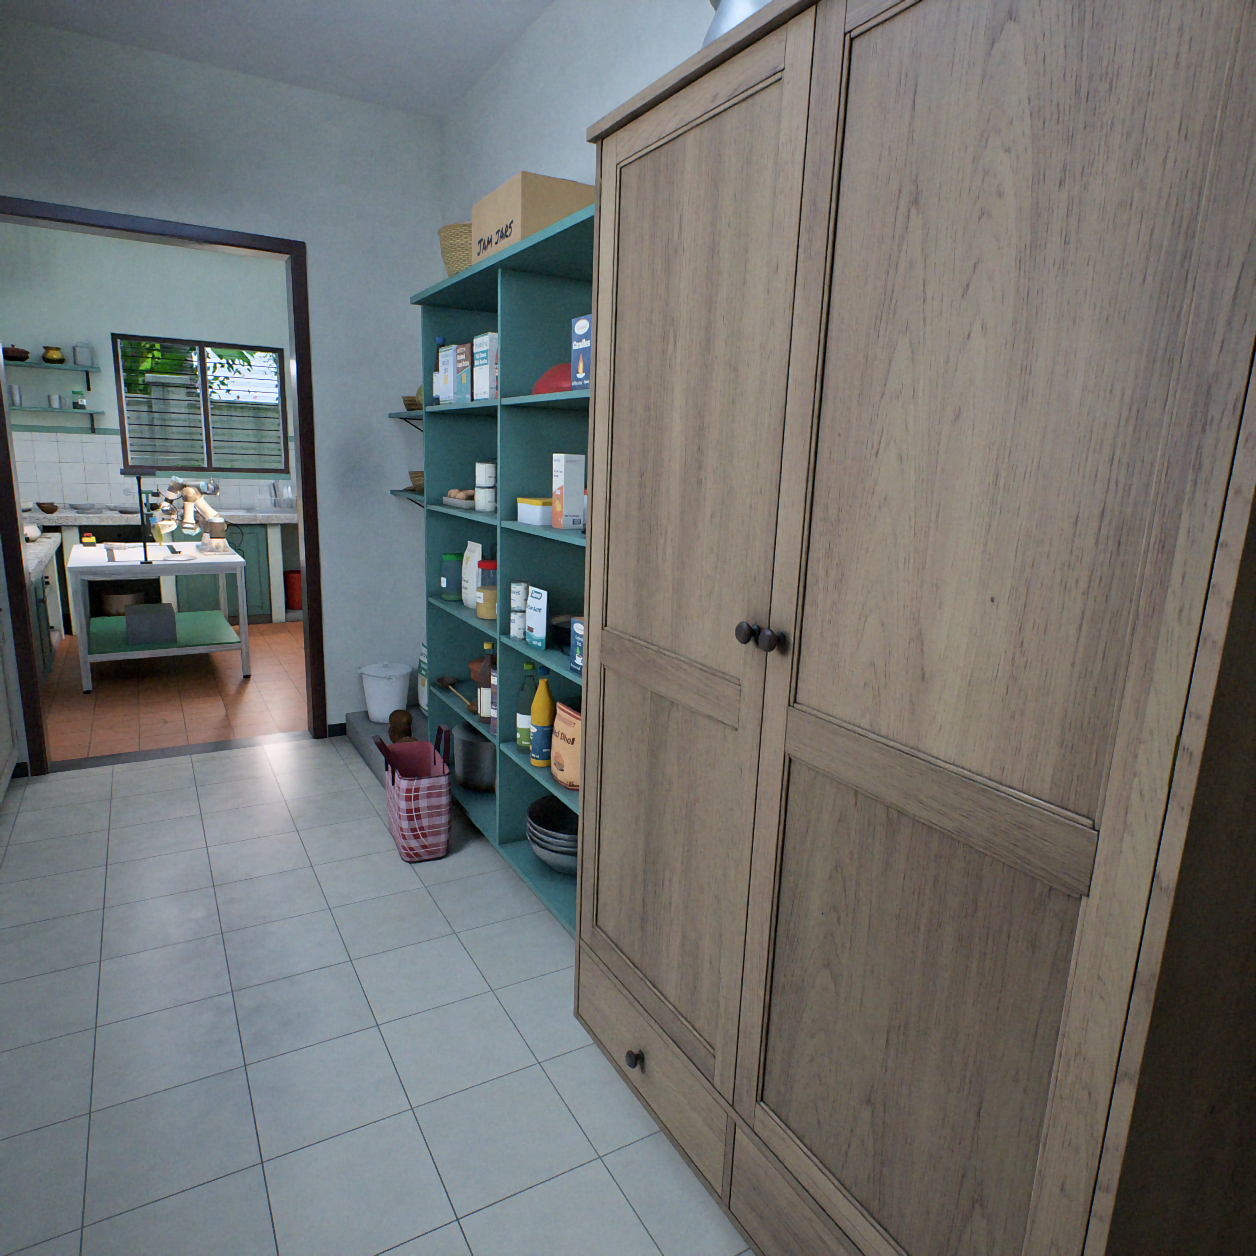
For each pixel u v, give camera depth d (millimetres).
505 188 2286
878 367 1038
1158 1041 818
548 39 2778
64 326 5975
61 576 6275
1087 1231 879
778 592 1224
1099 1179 857
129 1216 1525
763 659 1266
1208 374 715
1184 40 719
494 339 2481
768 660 1256
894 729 1061
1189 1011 840
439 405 2884
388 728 3847
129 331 6171
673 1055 1594
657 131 1402
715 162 1287
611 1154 1694
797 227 1132
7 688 3303
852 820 1139
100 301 6049
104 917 2467
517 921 2520
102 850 2866
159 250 6160
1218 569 718
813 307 1117
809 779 1208
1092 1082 857
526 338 2400
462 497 2966
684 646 1466
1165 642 762
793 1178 1299
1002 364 891
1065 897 876
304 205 3536
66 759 3660
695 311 1361
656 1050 1650
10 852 2831
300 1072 1886
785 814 1259
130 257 6083
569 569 2622
